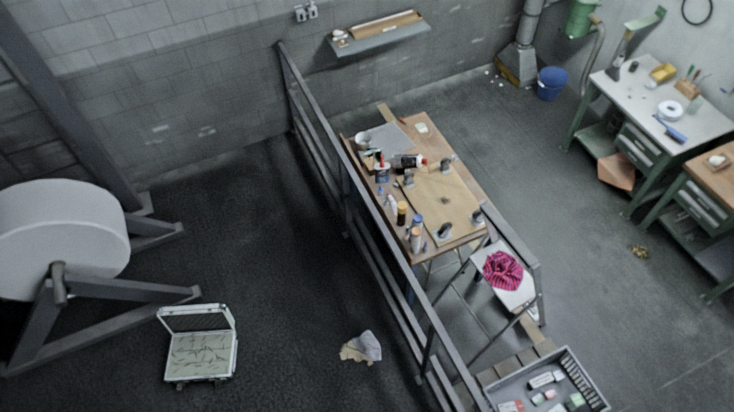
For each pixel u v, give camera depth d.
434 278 3.864
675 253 3.972
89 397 3.368
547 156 4.576
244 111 4.369
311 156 4.433
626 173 4.222
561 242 4.041
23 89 3.216
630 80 3.879
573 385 3.031
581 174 4.450
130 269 3.934
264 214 4.229
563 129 4.772
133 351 3.550
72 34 3.250
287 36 3.979
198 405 3.332
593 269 3.896
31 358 3.425
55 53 3.294
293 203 4.293
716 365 3.454
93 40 3.338
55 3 3.069
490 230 2.844
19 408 3.331
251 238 4.091
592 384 2.834
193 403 3.339
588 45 4.677
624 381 3.397
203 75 3.913
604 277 3.855
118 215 3.267
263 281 3.862
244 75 4.082
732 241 3.822
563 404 2.968
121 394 3.378
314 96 4.597
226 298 3.782
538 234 4.088
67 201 2.954
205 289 3.827
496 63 5.293
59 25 3.174
